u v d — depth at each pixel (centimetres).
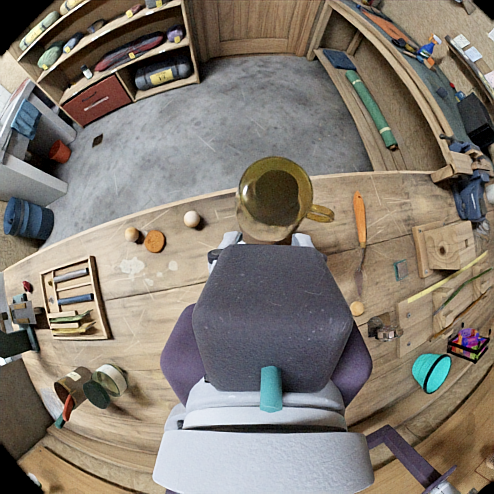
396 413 31.6
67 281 29.8
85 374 27.3
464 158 30.3
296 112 133.1
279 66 135.7
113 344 30.8
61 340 28.9
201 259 33.5
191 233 33.6
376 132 120.5
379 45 60.0
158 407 30.6
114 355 30.6
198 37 97.4
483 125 37.4
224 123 127.5
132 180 119.3
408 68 52.0
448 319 31.4
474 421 13.2
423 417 26.5
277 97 132.7
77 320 29.6
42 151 96.2
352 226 36.2
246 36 112.5
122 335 31.1
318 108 135.2
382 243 36.7
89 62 69.2
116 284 31.7
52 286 29.0
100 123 118.3
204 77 128.8
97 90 85.8
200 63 129.5
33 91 44.3
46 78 42.2
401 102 109.2
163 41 81.1
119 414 29.1
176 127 124.2
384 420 31.3
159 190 120.9
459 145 33.8
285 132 131.0
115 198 117.5
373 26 51.6
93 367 29.6
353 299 35.5
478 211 33.9
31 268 28.7
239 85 130.7
